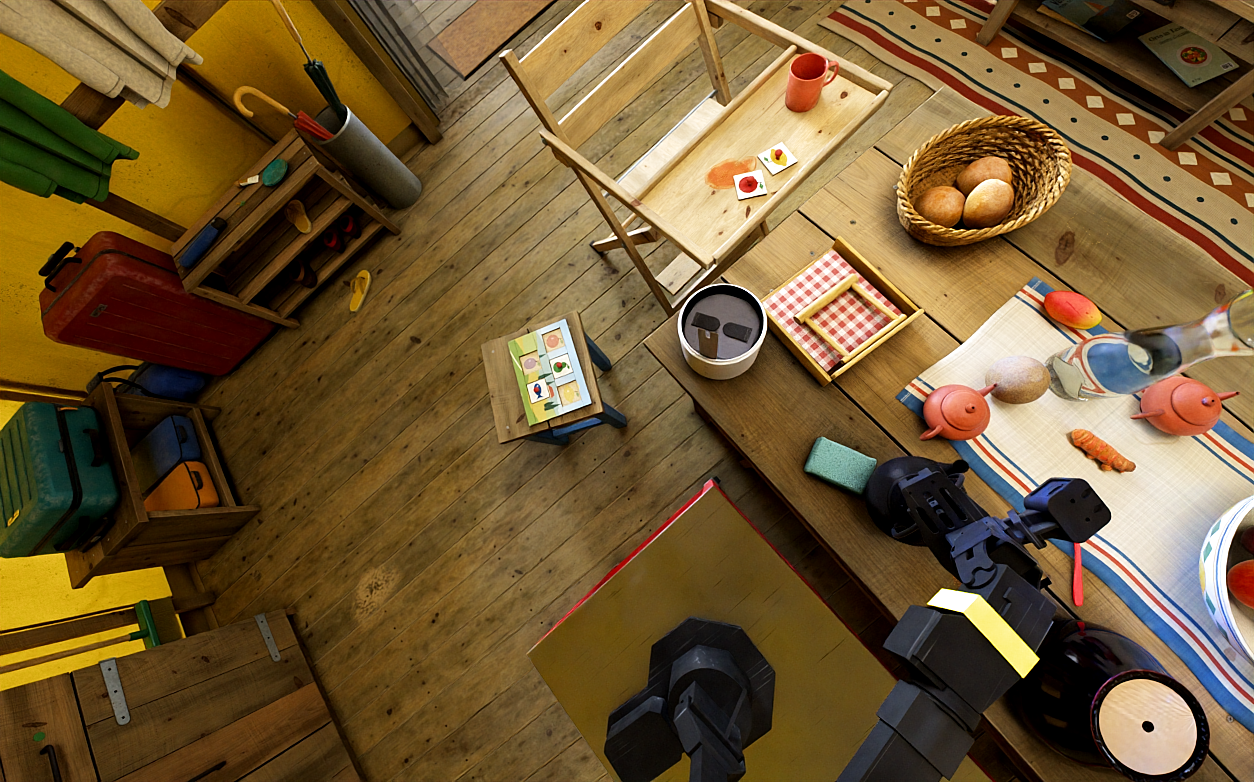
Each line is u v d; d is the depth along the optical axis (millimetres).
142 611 1438
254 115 1565
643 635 680
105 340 1493
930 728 262
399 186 1869
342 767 1353
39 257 1422
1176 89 1248
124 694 1040
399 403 1744
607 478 1486
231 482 1853
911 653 278
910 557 600
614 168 1773
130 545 1419
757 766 605
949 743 260
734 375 699
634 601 695
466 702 1416
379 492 1672
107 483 1344
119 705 1015
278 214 1772
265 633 1457
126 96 1198
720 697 567
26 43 955
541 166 1861
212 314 1700
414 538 1594
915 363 656
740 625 653
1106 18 1338
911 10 1636
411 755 1415
